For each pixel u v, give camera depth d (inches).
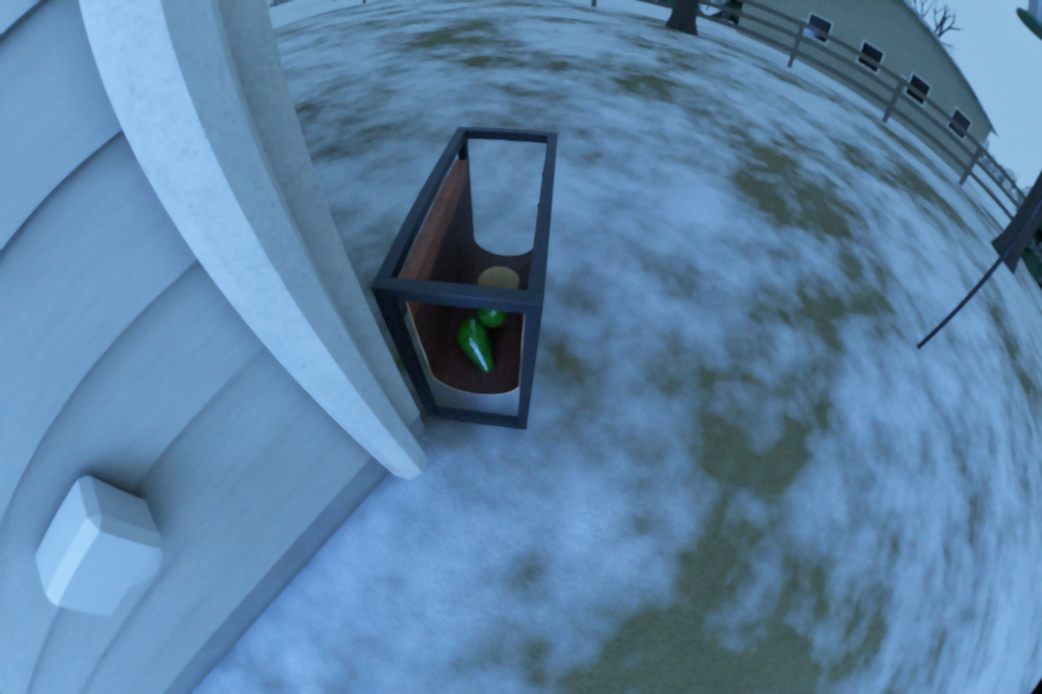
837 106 135.98
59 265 4.16
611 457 28.23
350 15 253.50
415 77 84.67
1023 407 26.34
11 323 3.02
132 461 7.73
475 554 23.72
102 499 5.78
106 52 2.18
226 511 13.05
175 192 4.87
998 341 37.44
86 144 3.60
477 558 23.56
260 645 17.47
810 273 42.57
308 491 18.46
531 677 18.44
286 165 8.91
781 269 42.48
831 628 17.59
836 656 15.77
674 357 33.89
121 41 2.21
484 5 222.31
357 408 13.63
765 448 28.26
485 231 43.78
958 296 44.61
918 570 18.07
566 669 18.77
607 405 30.92
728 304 38.18
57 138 2.80
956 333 37.77
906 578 18.07
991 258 65.01
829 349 34.85
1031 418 24.19
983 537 16.50
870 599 18.11
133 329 7.00
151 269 6.76
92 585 4.50
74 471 5.53
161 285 7.19
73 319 4.92
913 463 25.44
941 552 18.17
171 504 9.84
